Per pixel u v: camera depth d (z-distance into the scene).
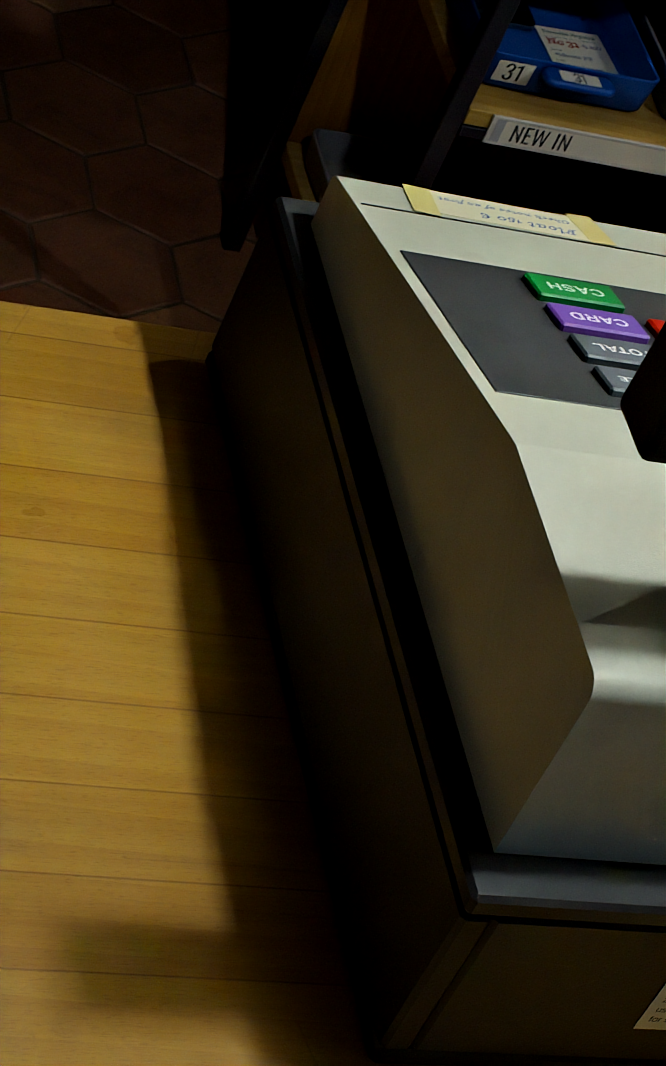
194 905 0.950
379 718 0.949
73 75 3.031
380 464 1.005
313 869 0.983
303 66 2.734
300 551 1.038
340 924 0.959
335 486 1.012
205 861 0.967
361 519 0.985
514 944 0.885
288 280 1.088
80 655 1.019
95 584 1.050
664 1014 0.935
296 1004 0.934
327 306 1.065
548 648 0.860
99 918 0.930
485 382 0.939
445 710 0.920
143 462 1.113
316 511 1.027
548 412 0.932
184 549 1.083
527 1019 0.921
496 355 0.962
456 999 0.903
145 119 3.019
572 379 0.964
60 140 2.930
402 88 2.795
